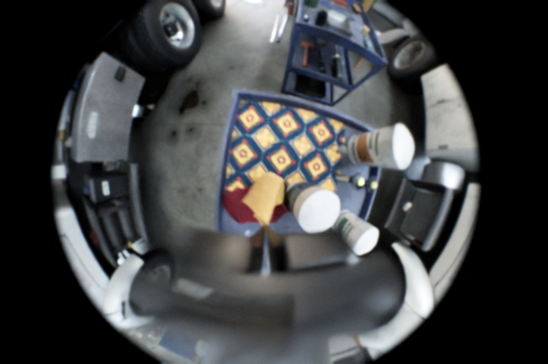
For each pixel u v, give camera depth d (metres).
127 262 0.549
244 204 0.327
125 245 0.574
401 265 0.691
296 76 0.797
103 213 0.395
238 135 0.313
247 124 0.309
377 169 0.291
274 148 0.317
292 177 0.327
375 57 0.235
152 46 0.370
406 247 0.518
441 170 0.351
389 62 0.755
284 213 0.334
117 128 0.444
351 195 0.337
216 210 0.305
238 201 0.329
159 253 1.104
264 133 0.312
